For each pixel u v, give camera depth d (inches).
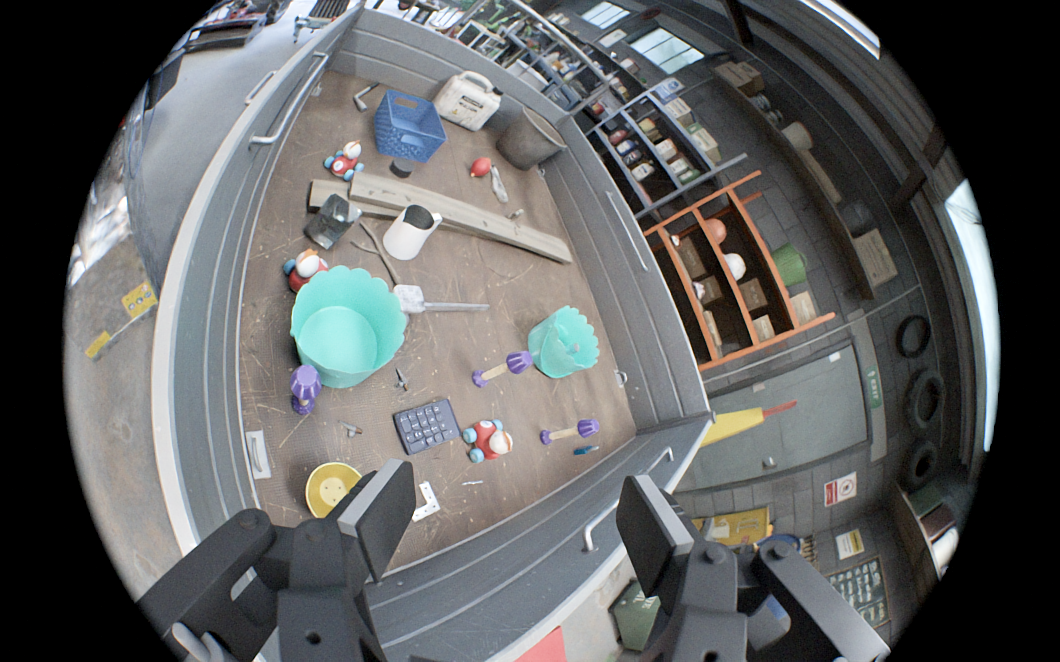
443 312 26.66
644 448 34.86
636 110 94.35
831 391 57.41
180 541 2.00
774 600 34.44
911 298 31.21
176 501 2.46
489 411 26.55
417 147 28.32
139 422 10.11
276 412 13.86
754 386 77.08
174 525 2.07
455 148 37.46
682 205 89.48
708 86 69.70
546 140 42.28
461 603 10.96
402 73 30.03
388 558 2.45
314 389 11.81
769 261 59.85
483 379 26.23
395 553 15.90
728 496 81.23
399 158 27.10
